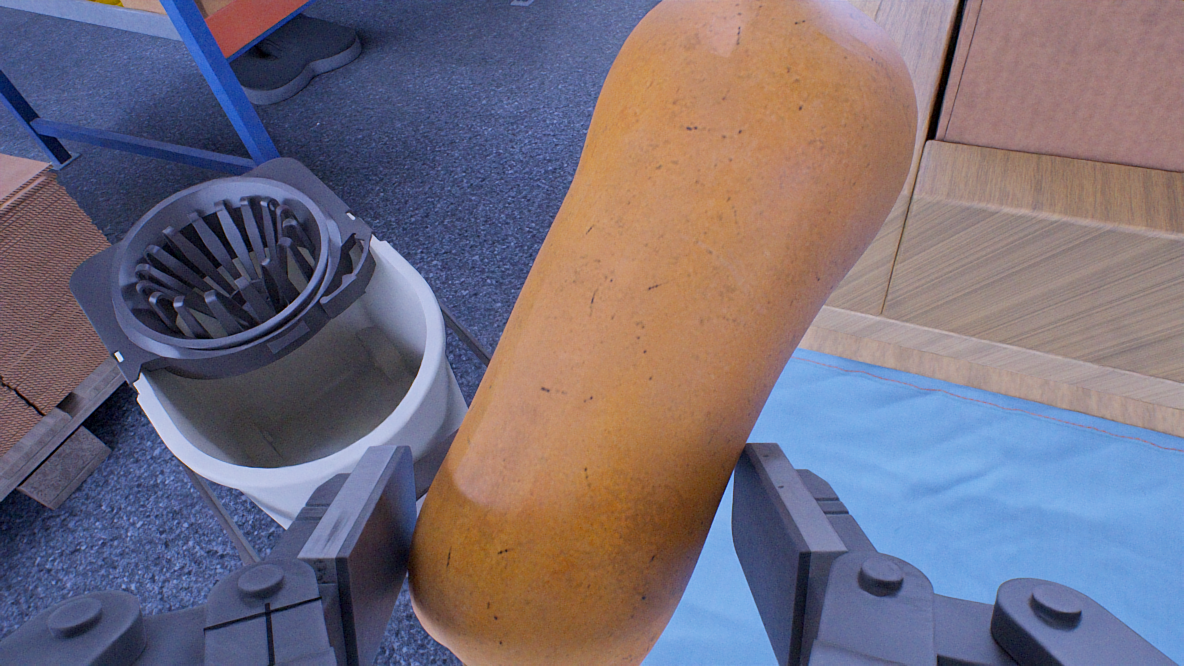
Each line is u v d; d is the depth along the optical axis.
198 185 1.084
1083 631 0.076
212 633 0.075
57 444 1.299
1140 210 0.275
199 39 1.473
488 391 0.117
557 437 0.105
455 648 0.108
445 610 0.107
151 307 0.983
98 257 1.055
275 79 2.293
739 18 0.106
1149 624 0.265
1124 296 0.292
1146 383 0.319
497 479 0.107
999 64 0.295
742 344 0.107
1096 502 0.299
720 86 0.104
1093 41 0.274
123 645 0.076
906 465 0.322
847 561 0.089
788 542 0.097
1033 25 0.279
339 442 1.340
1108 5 0.263
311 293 0.999
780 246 0.107
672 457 0.105
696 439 0.107
